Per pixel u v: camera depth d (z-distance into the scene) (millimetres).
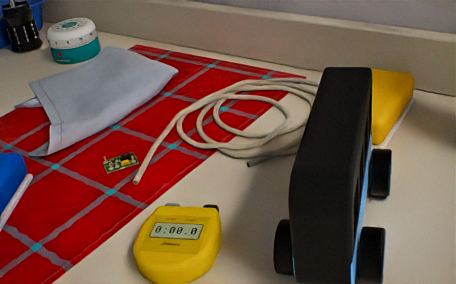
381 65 595
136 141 568
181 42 769
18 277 419
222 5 709
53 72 755
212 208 430
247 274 393
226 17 696
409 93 540
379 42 583
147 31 801
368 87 400
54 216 478
